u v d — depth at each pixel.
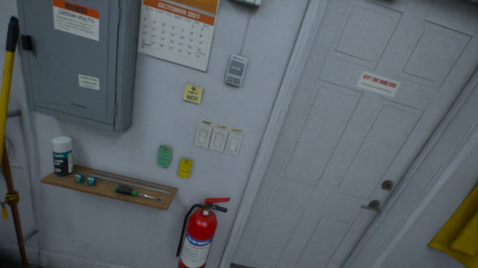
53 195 1.024
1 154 0.797
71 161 0.867
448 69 0.880
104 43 0.666
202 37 0.736
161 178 0.975
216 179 0.973
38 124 0.880
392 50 0.852
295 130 0.994
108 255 1.182
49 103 0.747
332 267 1.357
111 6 0.628
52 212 1.066
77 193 1.017
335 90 0.921
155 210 1.050
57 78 0.711
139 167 0.954
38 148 0.924
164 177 0.973
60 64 0.693
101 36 0.658
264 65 0.775
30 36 0.662
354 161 1.054
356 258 1.259
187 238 0.919
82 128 0.884
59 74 0.706
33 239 1.143
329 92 0.923
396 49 0.851
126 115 0.806
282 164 1.067
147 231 1.106
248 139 0.891
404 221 1.035
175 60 0.766
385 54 0.859
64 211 1.062
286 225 1.225
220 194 1.005
